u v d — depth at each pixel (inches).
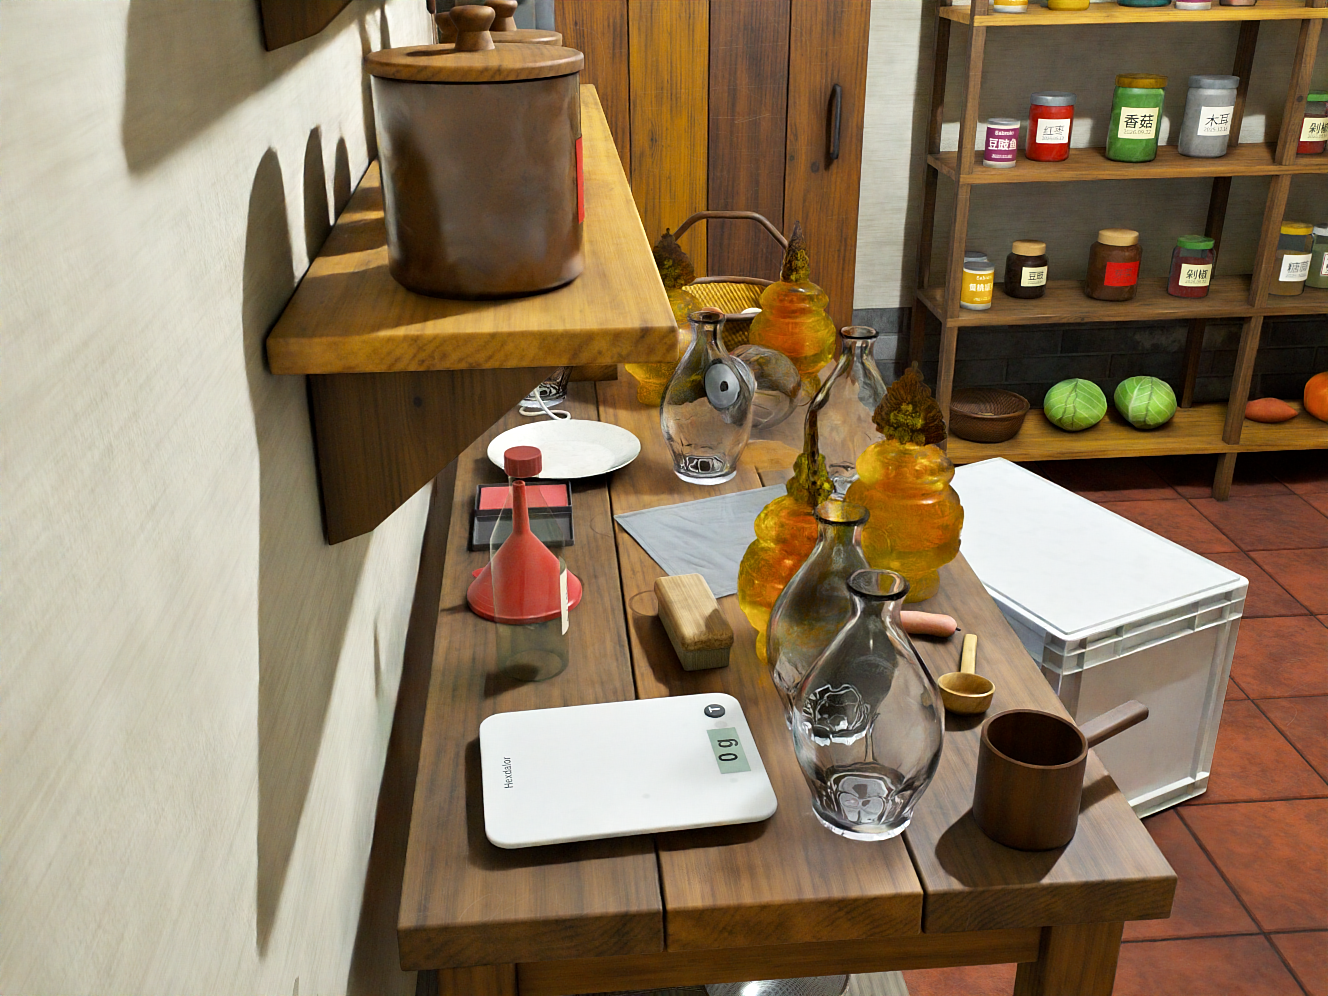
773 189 120.50
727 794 39.42
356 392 33.60
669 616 47.89
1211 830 87.81
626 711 43.47
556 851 38.19
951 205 133.47
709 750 41.46
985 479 99.27
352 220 38.93
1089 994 39.93
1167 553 87.97
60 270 17.11
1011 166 121.45
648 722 42.88
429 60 29.30
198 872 22.24
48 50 17.08
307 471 33.40
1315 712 100.41
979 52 114.45
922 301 132.01
